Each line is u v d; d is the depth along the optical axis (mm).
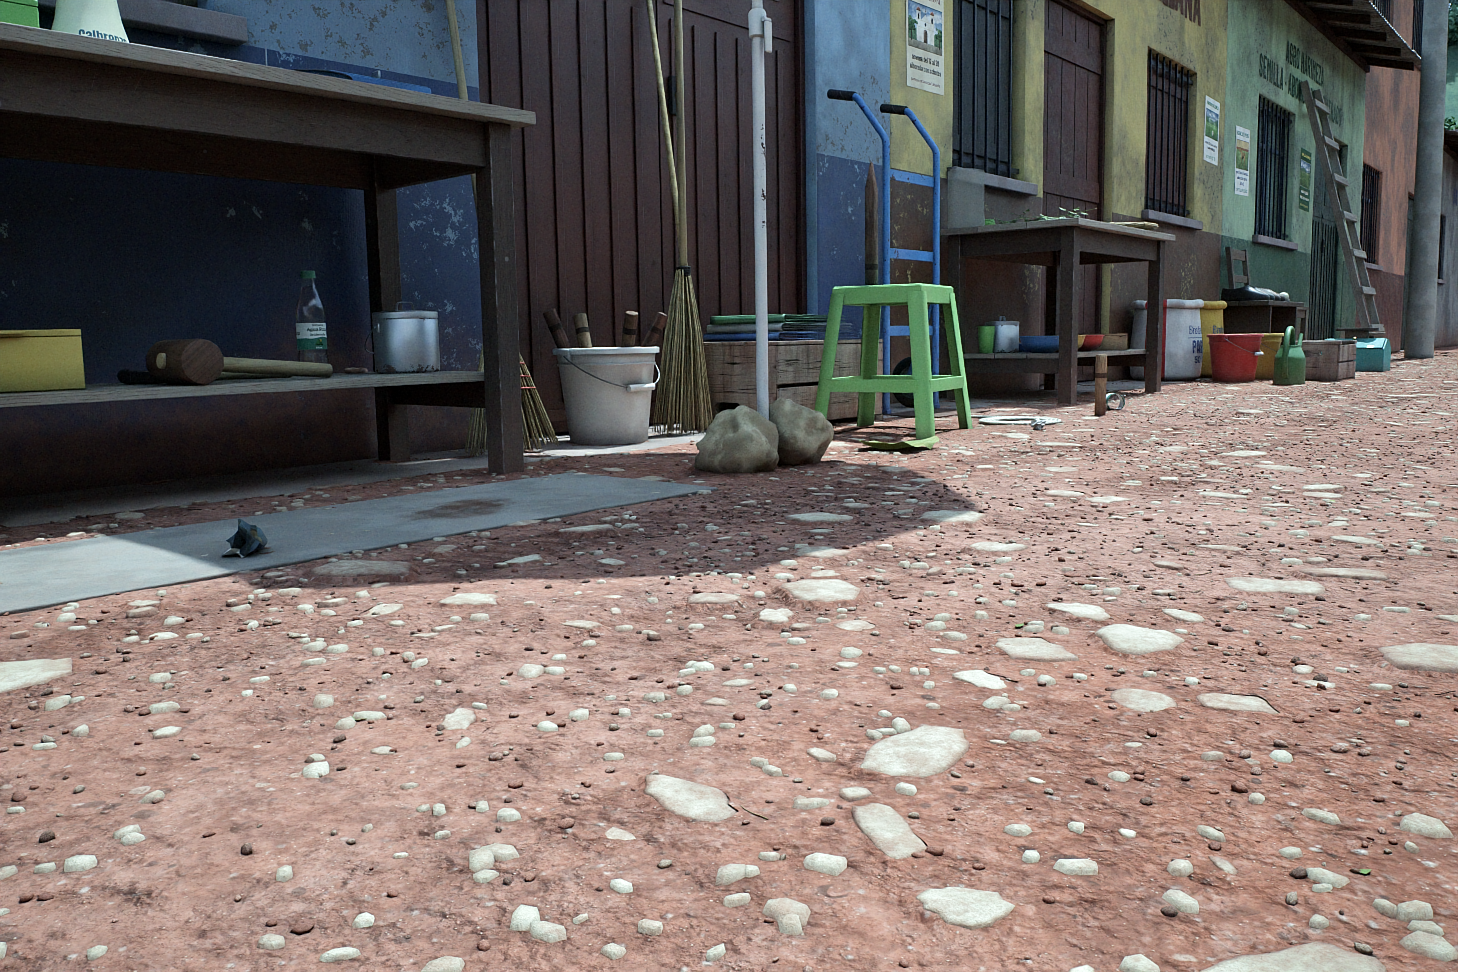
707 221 3655
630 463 2490
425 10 2705
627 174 3365
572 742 765
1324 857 578
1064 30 5597
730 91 3692
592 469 2395
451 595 1226
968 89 4892
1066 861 569
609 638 1053
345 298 2607
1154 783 676
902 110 4019
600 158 3277
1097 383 3618
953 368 3201
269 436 2490
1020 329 5295
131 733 794
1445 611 1074
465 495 1994
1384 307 12669
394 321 2316
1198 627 1037
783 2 3869
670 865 583
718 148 3658
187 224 2312
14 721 811
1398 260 13156
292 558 1430
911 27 4368
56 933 517
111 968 490
